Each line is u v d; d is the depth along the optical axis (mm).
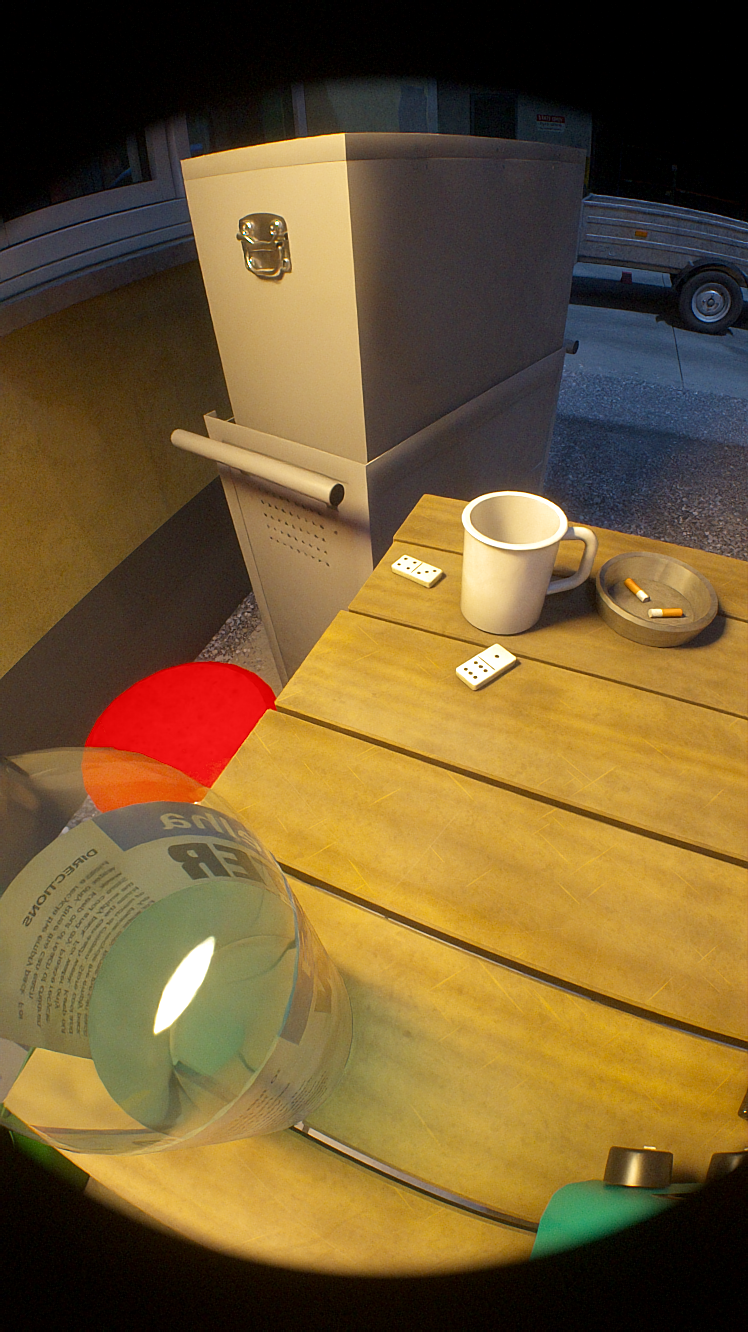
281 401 678
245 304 605
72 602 1036
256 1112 128
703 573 503
